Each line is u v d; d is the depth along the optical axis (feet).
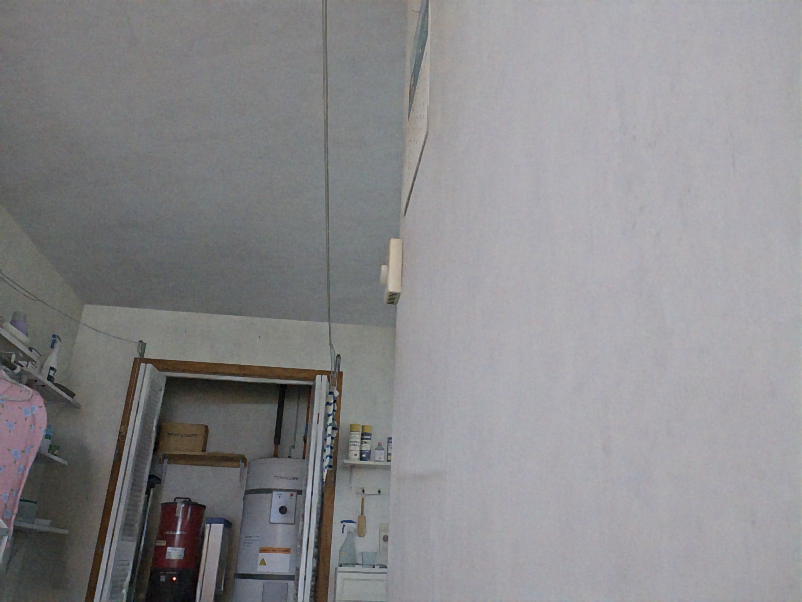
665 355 0.889
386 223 10.261
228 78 7.332
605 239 1.116
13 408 8.144
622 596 0.955
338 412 13.622
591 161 1.207
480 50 2.312
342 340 14.309
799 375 0.636
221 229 10.603
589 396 1.130
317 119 7.951
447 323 2.519
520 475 1.474
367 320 14.225
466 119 2.470
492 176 1.976
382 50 6.870
